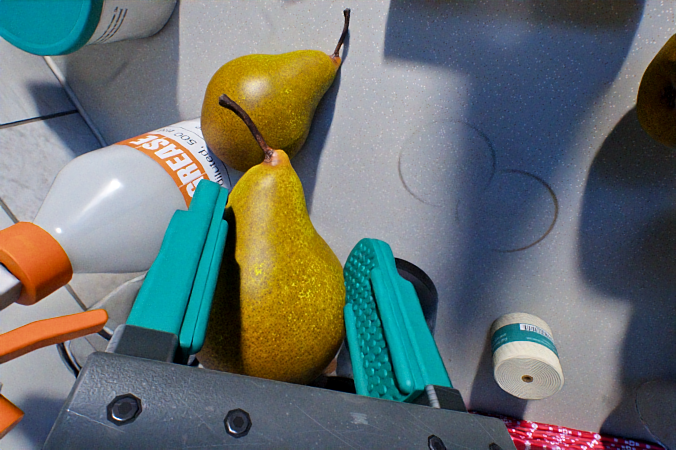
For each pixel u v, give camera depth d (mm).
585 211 253
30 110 328
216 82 232
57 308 309
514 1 213
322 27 255
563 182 249
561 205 256
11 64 324
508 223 275
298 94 235
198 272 95
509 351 275
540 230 269
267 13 263
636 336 282
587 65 216
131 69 324
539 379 270
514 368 273
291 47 268
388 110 266
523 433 349
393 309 122
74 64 343
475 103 245
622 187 239
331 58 251
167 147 246
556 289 286
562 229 264
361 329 134
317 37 259
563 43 215
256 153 240
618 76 213
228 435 59
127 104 344
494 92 238
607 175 238
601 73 215
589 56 213
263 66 229
